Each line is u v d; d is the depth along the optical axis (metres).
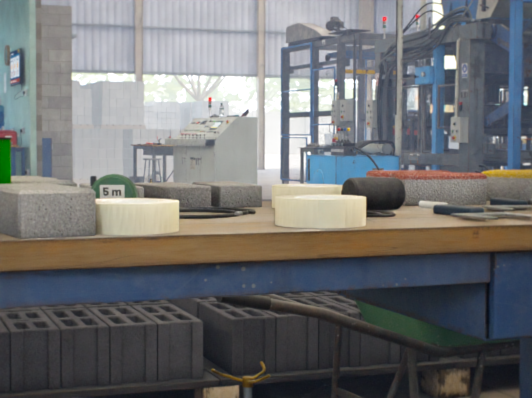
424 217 1.714
